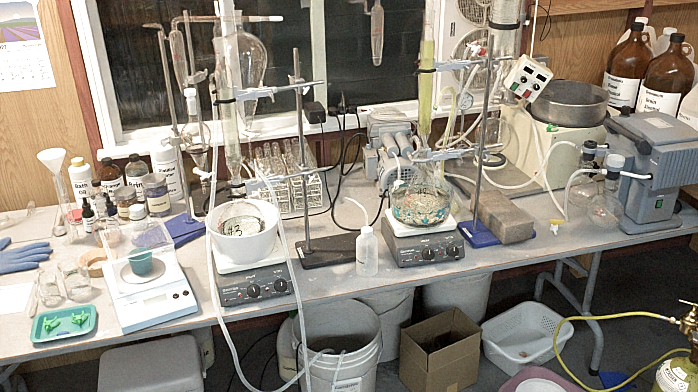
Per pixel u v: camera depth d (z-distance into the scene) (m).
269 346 2.623
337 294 1.723
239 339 2.663
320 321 2.337
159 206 2.063
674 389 1.901
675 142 1.852
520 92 2.106
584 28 2.586
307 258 1.837
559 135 2.094
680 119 2.084
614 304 2.823
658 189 1.908
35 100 2.047
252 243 1.633
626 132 1.878
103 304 1.700
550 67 2.627
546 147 2.122
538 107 2.185
